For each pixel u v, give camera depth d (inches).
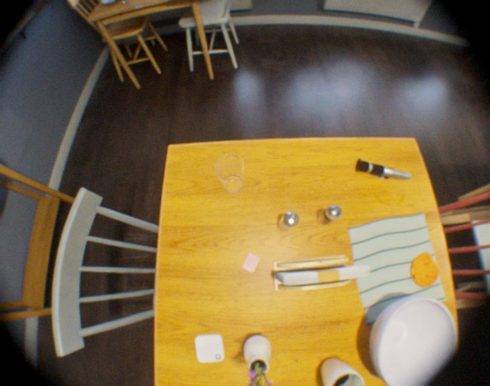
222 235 19.91
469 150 51.52
